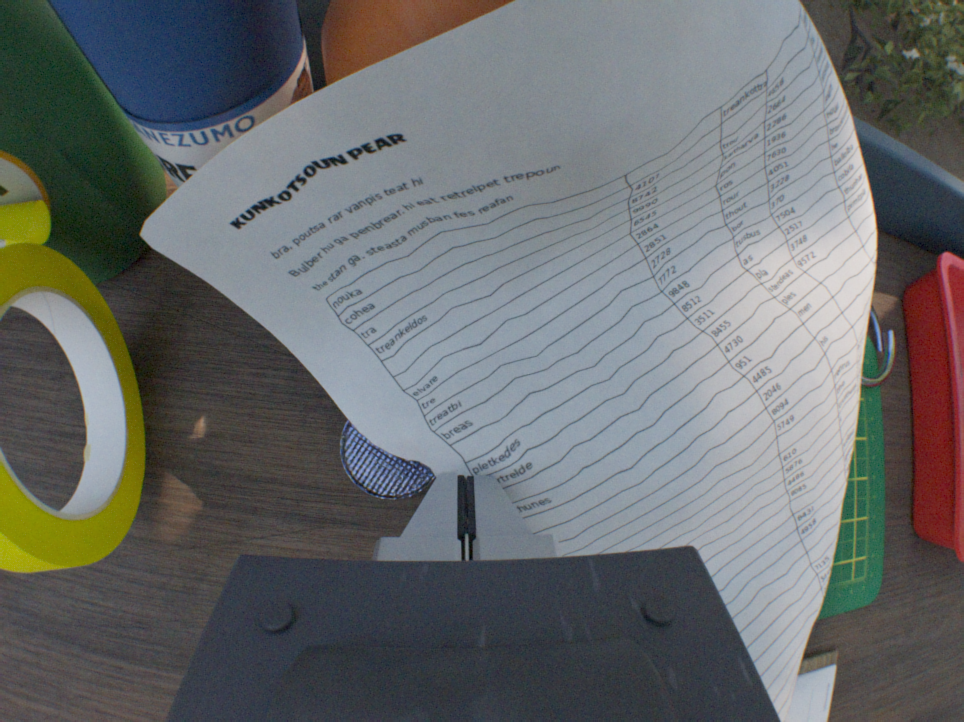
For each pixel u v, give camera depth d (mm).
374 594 81
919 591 233
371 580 84
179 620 167
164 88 82
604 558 88
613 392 153
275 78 99
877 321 252
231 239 123
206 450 182
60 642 154
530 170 107
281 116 90
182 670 163
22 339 174
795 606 163
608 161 107
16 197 112
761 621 161
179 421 182
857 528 227
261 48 87
